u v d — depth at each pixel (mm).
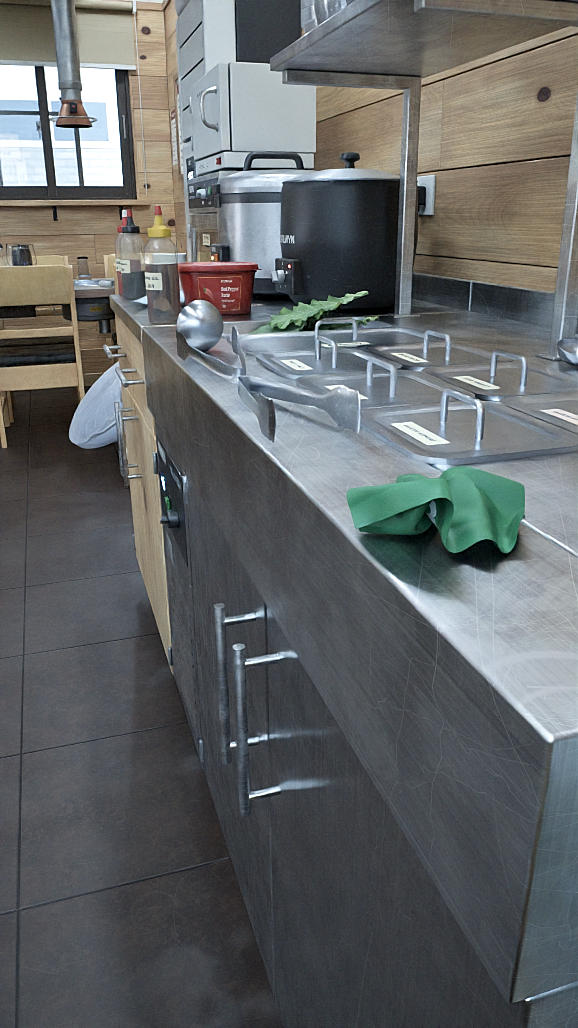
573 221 961
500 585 398
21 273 3354
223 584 944
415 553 436
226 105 1927
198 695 1294
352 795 550
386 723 437
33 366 3620
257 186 1678
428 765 387
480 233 1521
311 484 550
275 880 853
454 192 1596
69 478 3207
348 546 463
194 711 1350
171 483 1293
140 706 1703
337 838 600
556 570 414
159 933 1157
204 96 1936
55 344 4018
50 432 3902
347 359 1024
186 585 1272
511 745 307
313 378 888
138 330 1407
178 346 1051
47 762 1528
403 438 643
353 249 1452
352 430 689
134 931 1161
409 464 593
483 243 1516
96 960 1114
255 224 1711
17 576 2328
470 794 346
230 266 1465
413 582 402
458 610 373
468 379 892
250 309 1528
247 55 2296
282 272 1542
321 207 1438
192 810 1402
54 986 1075
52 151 4511
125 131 4557
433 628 363
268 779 827
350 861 574
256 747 867
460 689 344
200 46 2316
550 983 339
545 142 1295
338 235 1445
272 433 645
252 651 825
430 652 370
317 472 576
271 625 728
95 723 1646
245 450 694
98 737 1601
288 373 914
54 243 4663
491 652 337
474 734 336
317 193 1434
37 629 2026
